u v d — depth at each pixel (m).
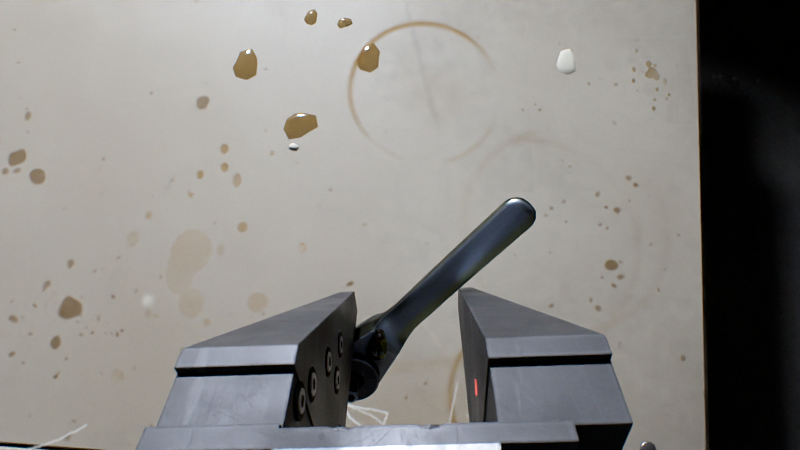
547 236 0.265
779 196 1.192
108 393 0.240
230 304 0.250
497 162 0.271
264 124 0.268
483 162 0.271
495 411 0.101
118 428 0.237
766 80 1.247
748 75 1.247
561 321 0.125
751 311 1.138
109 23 0.274
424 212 0.264
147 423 0.238
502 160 0.272
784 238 1.174
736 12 1.278
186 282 0.251
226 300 0.251
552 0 0.291
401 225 0.262
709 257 1.156
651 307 0.261
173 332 0.246
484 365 0.114
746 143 1.213
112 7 0.276
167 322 0.247
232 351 0.111
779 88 1.245
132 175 0.259
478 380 0.130
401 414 0.245
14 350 0.241
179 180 0.260
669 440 0.250
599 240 0.267
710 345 1.119
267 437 0.094
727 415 1.093
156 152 0.262
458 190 0.267
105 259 0.251
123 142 0.262
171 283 0.251
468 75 0.280
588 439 0.100
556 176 0.272
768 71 1.252
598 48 0.287
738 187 1.191
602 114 0.280
